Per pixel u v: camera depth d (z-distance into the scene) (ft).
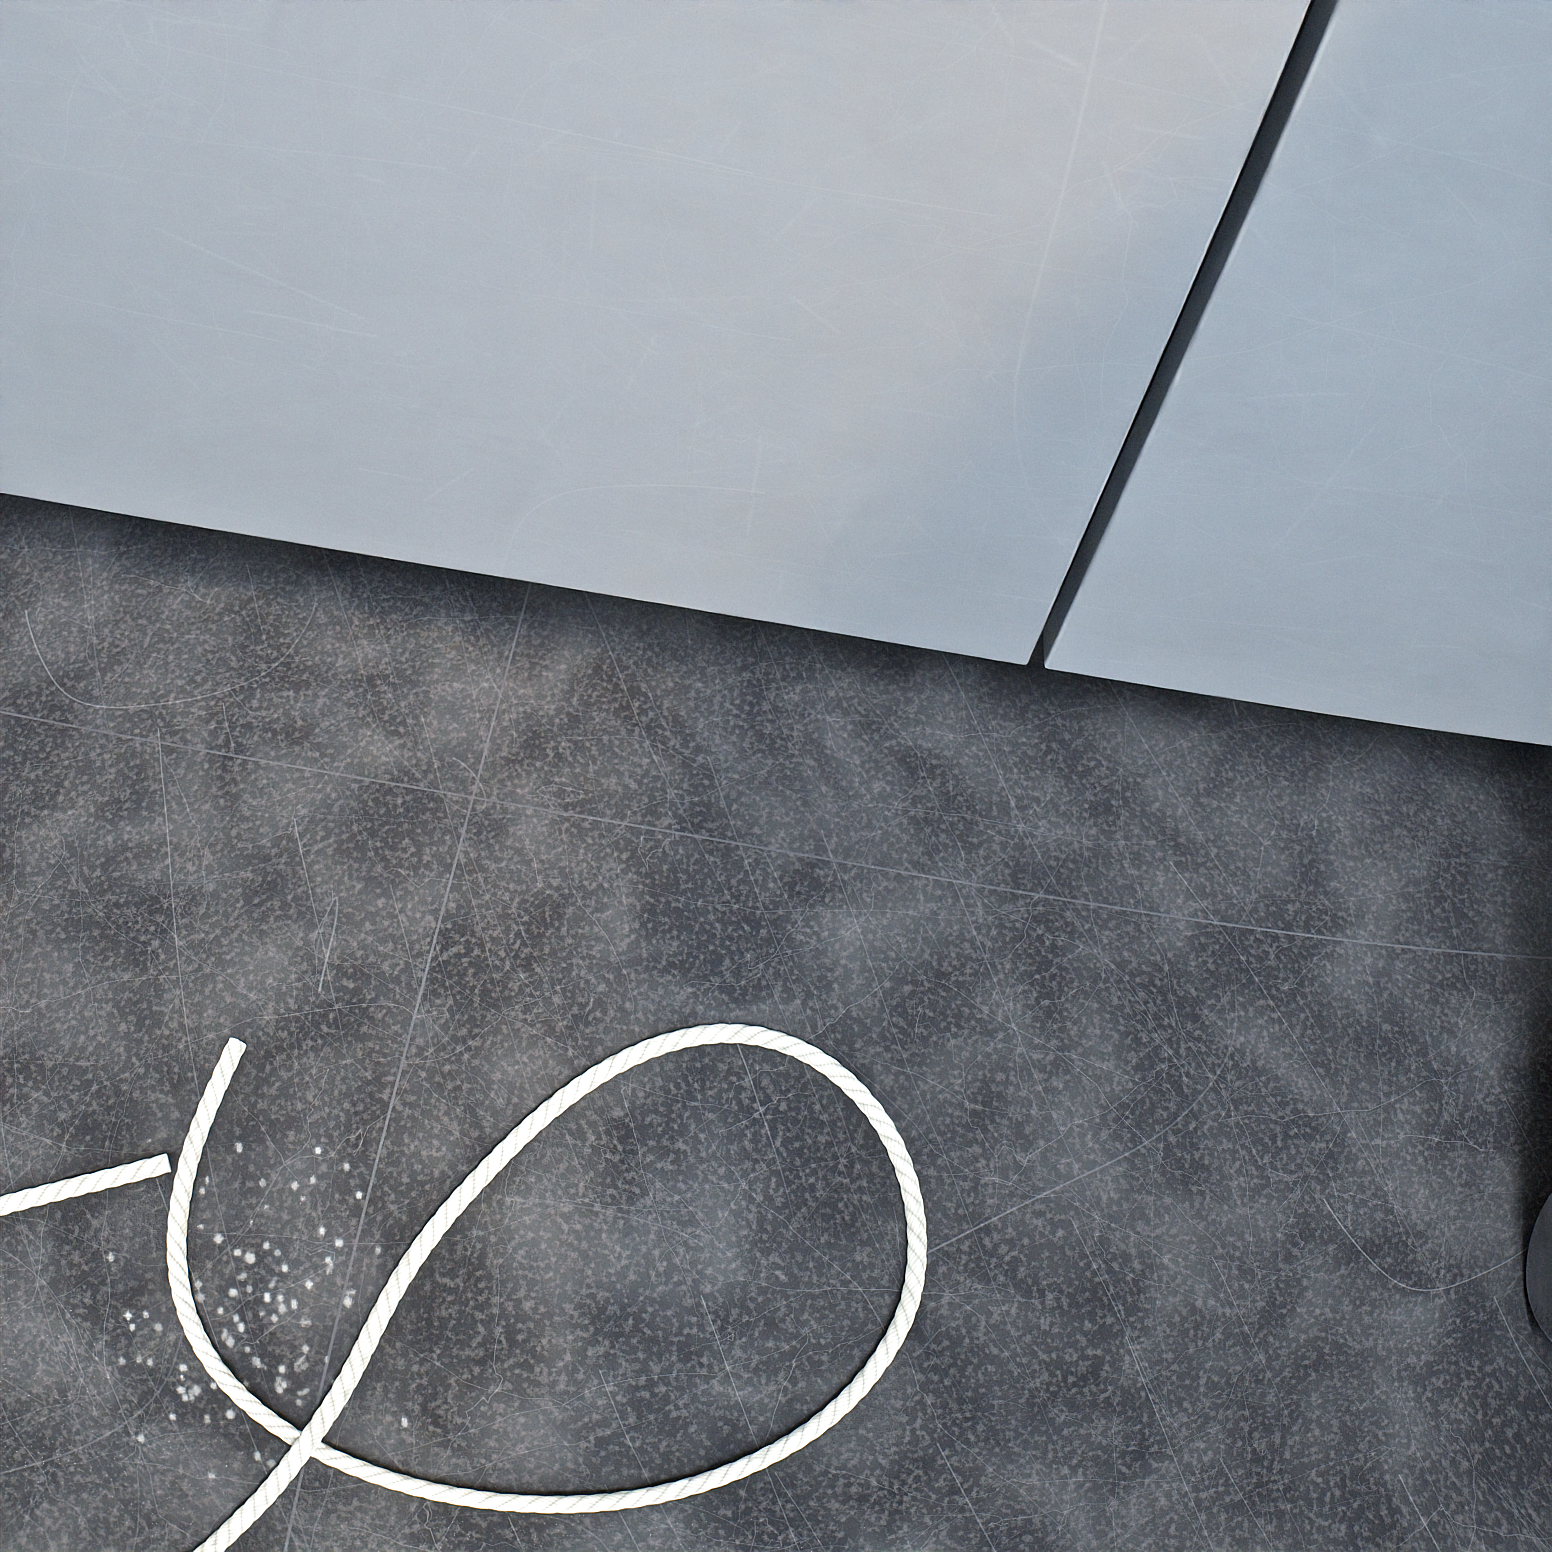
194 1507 1.396
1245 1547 1.424
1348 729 2.239
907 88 1.313
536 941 1.915
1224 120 1.290
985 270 1.439
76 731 2.064
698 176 1.410
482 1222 1.676
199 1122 1.700
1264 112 1.281
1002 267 1.434
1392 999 1.940
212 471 1.817
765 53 1.308
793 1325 1.622
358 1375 1.519
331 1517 1.414
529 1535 1.426
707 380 1.593
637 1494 1.454
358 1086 1.771
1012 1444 1.530
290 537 1.887
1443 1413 1.527
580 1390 1.554
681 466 1.693
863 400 1.581
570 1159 1.735
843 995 1.899
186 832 1.976
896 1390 1.575
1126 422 1.551
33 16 1.388
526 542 1.828
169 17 1.369
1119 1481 1.491
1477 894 2.056
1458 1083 1.854
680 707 2.172
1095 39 1.255
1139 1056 1.871
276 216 1.519
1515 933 2.014
